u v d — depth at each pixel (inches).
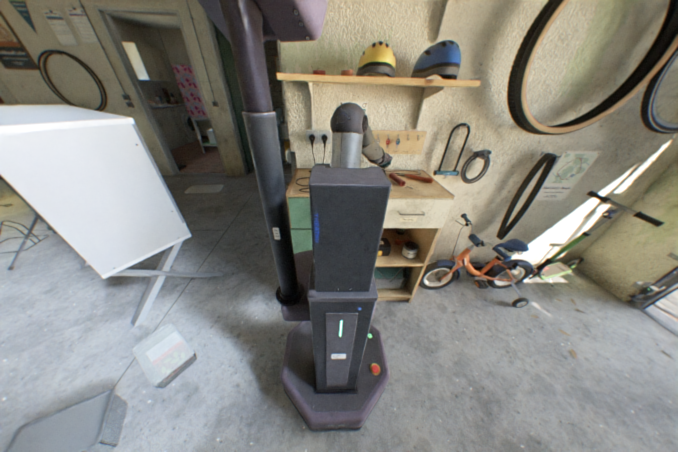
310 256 29.28
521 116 40.85
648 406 40.95
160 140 126.72
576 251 71.70
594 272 68.86
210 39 99.41
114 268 41.87
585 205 60.15
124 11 93.74
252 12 10.10
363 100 42.21
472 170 52.25
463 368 45.73
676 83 42.59
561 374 45.27
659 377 45.30
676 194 52.69
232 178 137.21
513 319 56.12
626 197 59.11
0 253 71.66
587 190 57.11
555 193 57.01
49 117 34.91
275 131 13.30
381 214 13.91
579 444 36.18
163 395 40.31
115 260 41.66
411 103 42.87
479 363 46.67
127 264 43.65
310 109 42.14
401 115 44.19
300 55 37.56
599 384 43.88
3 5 90.42
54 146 31.03
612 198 59.03
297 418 38.03
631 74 39.53
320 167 15.03
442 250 68.80
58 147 31.37
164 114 183.16
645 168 53.76
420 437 36.37
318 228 14.49
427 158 49.97
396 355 47.61
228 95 115.57
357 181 12.89
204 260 71.85
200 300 58.41
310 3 10.10
